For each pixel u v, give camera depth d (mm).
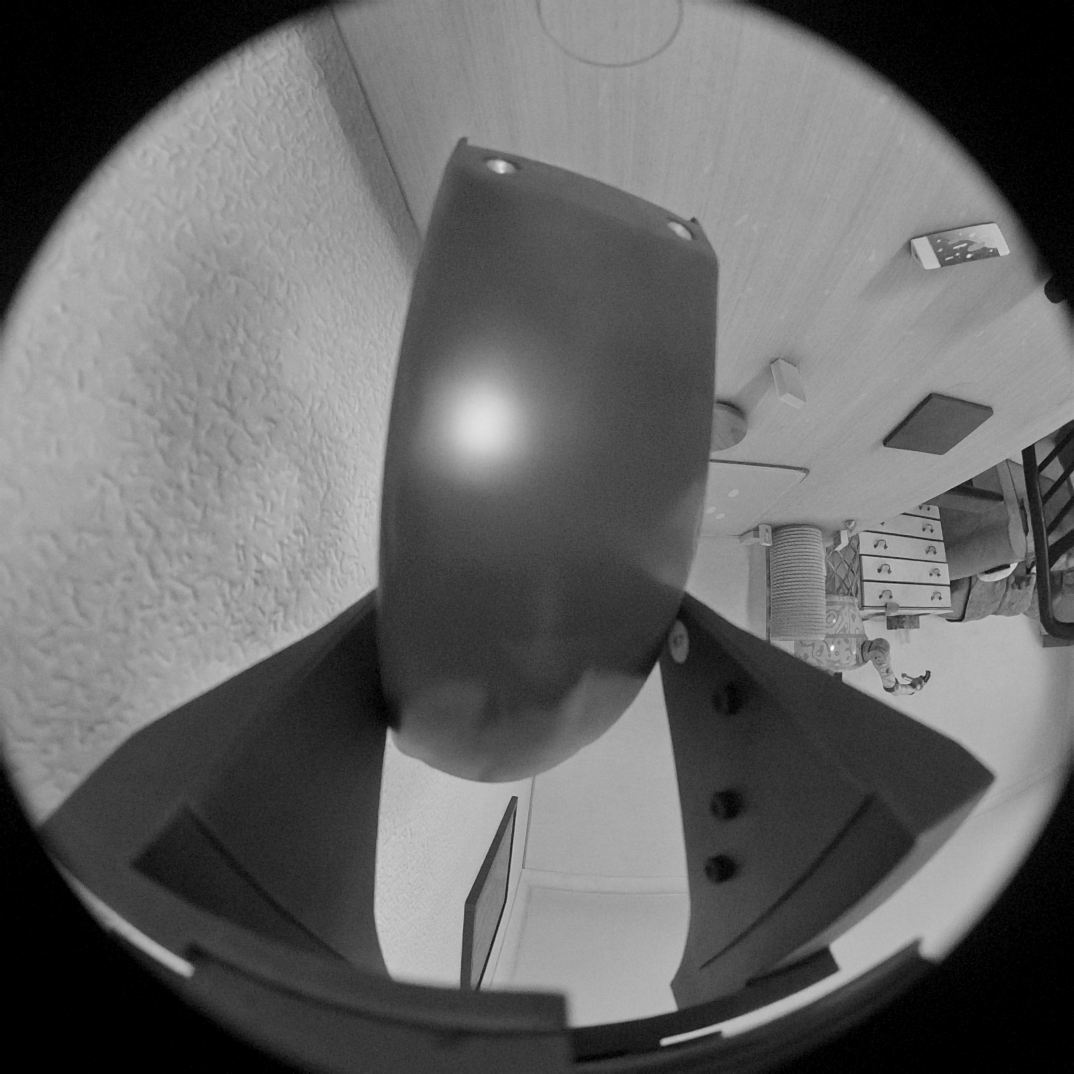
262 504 131
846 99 52
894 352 186
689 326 61
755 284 180
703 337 63
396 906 230
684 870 1449
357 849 53
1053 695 1127
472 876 510
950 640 1534
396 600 56
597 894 1398
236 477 115
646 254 55
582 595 64
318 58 61
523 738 71
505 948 949
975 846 800
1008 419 177
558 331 54
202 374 90
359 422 197
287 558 150
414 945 250
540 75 82
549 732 72
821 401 271
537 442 56
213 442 101
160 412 77
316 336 146
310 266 127
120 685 64
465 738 73
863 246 123
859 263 135
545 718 69
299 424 148
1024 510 883
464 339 50
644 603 69
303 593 162
